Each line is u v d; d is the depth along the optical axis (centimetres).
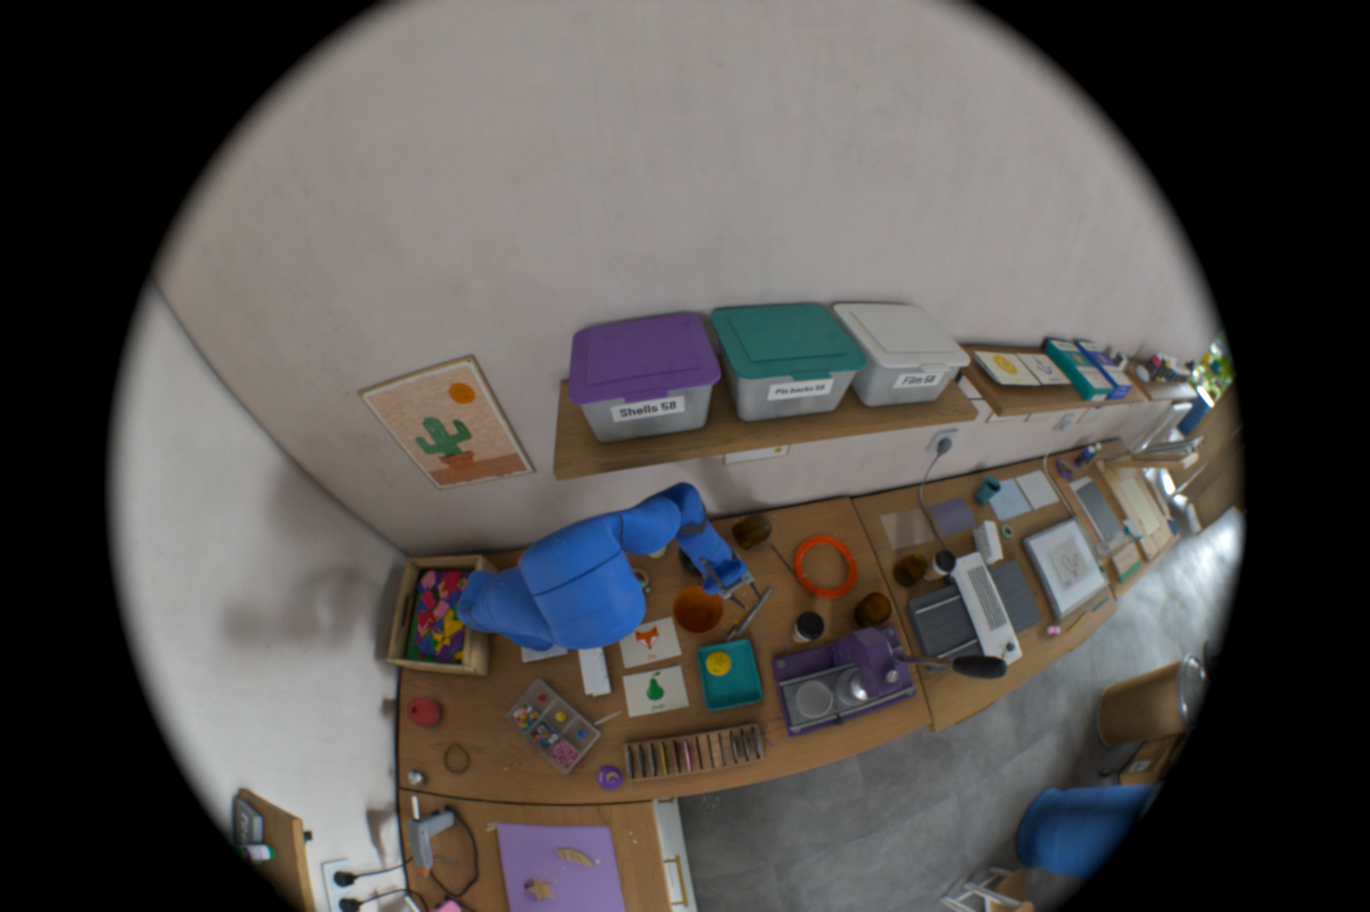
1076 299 49.9
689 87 26.4
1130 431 114.1
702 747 68.1
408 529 86.6
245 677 33.5
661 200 38.0
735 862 106.3
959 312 55.2
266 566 46.1
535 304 46.9
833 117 29.2
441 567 92.2
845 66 23.2
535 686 79.1
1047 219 35.9
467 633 76.3
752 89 26.8
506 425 64.1
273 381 41.7
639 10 17.8
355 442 58.9
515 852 54.8
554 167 32.2
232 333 31.2
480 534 94.0
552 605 28.1
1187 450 77.2
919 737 127.9
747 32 20.6
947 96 23.6
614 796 64.2
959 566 83.1
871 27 17.9
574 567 27.9
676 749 69.7
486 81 21.5
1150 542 78.3
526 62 20.9
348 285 35.6
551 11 16.3
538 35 18.5
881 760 125.2
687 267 46.2
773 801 121.4
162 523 22.3
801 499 104.6
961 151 30.2
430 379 52.2
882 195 37.9
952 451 96.6
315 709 48.2
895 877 89.7
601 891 50.2
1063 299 50.5
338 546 69.4
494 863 52.6
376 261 34.7
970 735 122.6
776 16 18.6
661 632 86.0
